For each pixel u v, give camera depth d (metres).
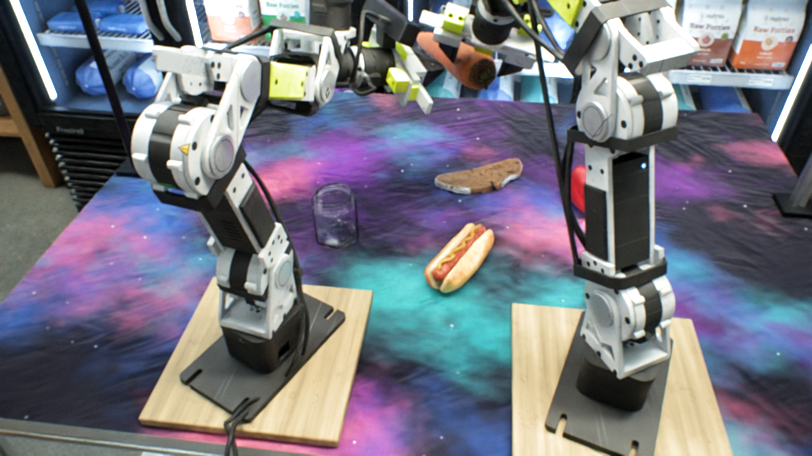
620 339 0.721
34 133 2.473
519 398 0.809
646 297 0.704
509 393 0.833
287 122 1.396
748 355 0.877
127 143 1.211
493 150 1.296
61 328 0.932
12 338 0.919
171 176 0.583
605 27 0.596
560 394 0.801
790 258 1.030
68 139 2.197
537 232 1.090
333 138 1.341
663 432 0.769
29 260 2.280
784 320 0.927
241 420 0.788
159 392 0.824
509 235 1.084
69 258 1.053
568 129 0.690
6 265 2.261
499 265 1.026
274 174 1.238
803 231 1.083
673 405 0.799
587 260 0.733
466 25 0.892
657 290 0.709
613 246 0.699
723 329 0.914
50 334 0.923
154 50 0.584
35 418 0.813
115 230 1.109
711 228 1.092
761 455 0.760
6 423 0.822
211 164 0.586
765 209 1.132
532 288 0.984
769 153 1.273
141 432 0.795
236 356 0.847
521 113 1.414
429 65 0.940
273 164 1.266
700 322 0.925
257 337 0.798
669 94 0.627
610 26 0.594
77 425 0.804
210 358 0.854
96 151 2.233
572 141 0.694
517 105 1.443
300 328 0.832
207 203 0.611
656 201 1.154
